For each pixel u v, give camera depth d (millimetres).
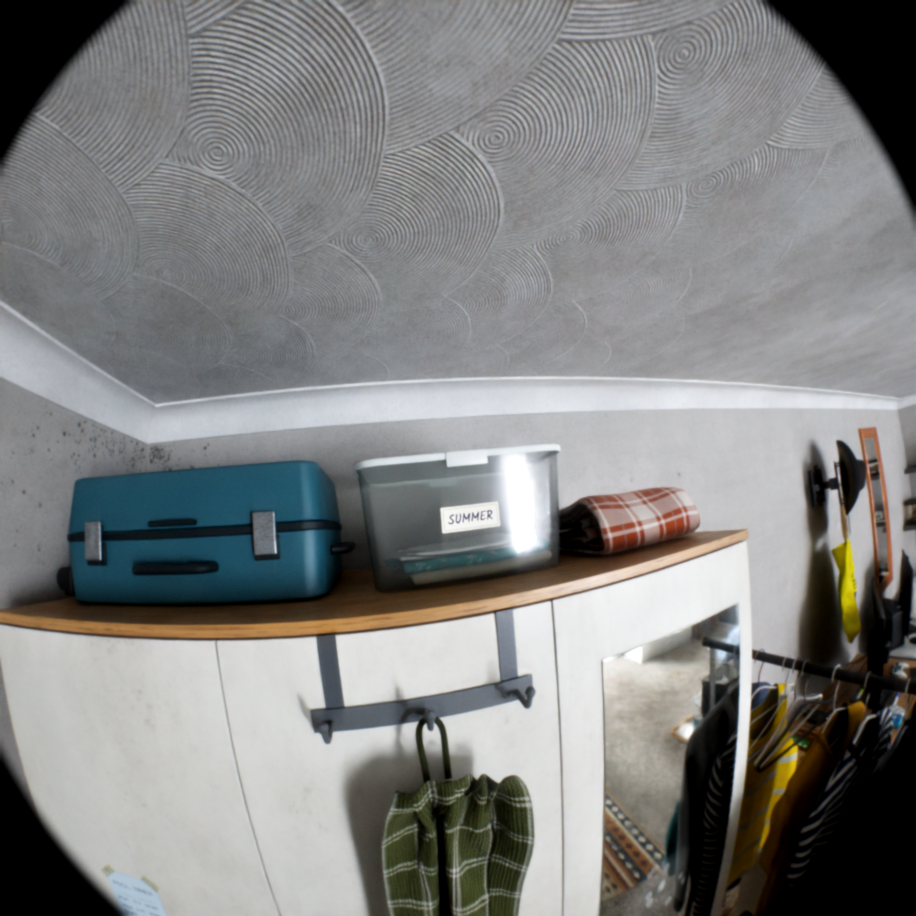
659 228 471
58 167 207
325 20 191
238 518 519
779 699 687
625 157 350
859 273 486
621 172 374
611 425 1208
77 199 255
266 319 614
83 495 460
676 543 599
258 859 326
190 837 312
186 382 780
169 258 404
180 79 196
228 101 236
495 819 349
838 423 1614
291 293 557
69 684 314
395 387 1021
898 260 402
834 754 434
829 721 475
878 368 1126
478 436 1108
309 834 350
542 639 454
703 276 588
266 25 181
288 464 557
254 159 308
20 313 361
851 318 688
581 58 238
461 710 415
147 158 256
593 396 1191
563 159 361
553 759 427
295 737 375
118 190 274
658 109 279
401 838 320
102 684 328
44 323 411
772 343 893
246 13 166
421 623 440
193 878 295
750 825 608
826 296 601
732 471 1303
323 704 391
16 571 392
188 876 294
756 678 1174
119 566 458
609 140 329
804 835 331
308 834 350
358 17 195
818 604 1329
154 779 319
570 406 1177
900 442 1952
